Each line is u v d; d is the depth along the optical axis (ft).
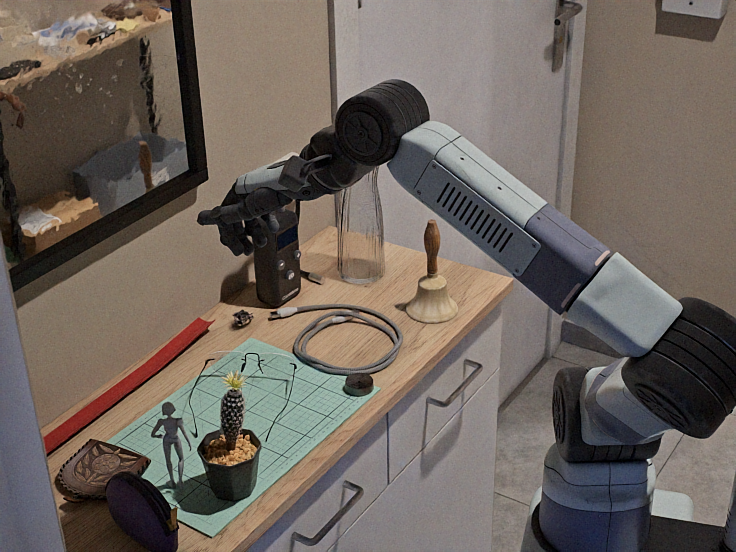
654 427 3.778
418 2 6.911
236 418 4.494
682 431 3.457
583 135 9.802
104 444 4.871
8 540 2.254
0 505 2.209
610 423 4.149
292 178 3.488
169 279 5.578
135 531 4.354
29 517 2.287
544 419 9.829
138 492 4.267
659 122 9.357
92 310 5.163
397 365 5.435
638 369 3.328
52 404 5.102
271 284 5.824
